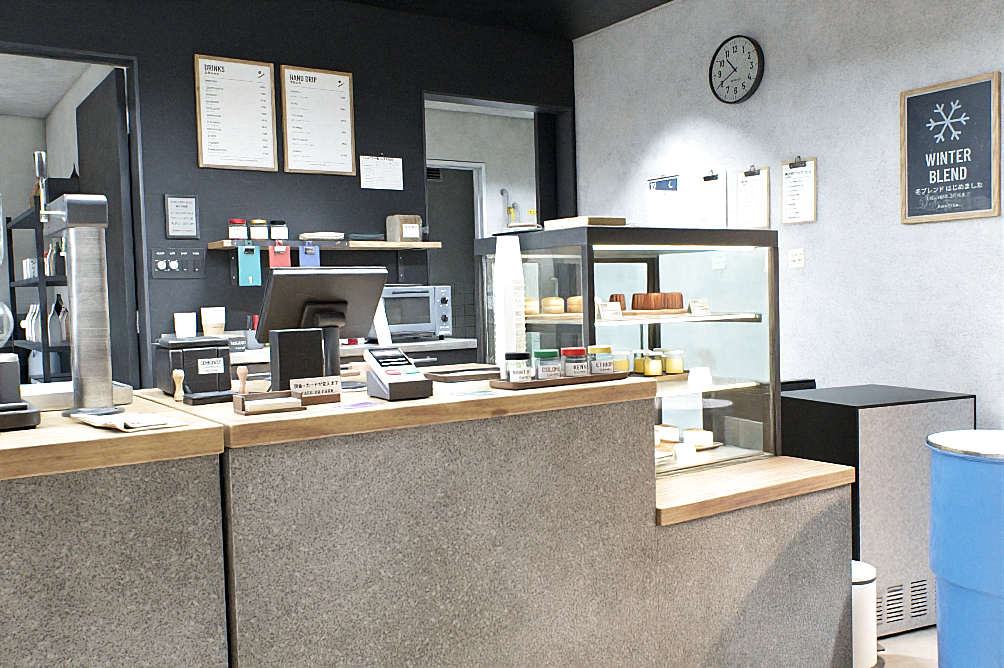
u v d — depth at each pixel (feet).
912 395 9.582
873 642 8.446
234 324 12.390
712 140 13.109
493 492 5.664
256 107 12.439
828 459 9.252
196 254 12.054
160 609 4.604
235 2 12.290
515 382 5.892
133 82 11.632
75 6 11.183
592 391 6.045
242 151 12.346
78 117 14.073
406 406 5.263
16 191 20.449
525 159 22.420
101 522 4.437
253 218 12.503
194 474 4.683
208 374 6.159
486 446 5.626
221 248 12.033
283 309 6.329
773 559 7.189
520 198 22.364
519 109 15.373
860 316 11.276
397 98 13.701
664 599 6.523
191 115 12.000
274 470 4.863
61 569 4.341
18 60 15.835
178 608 4.655
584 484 6.077
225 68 12.188
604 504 6.181
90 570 4.414
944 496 7.014
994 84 9.726
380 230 13.596
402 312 13.369
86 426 4.743
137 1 11.586
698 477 7.447
